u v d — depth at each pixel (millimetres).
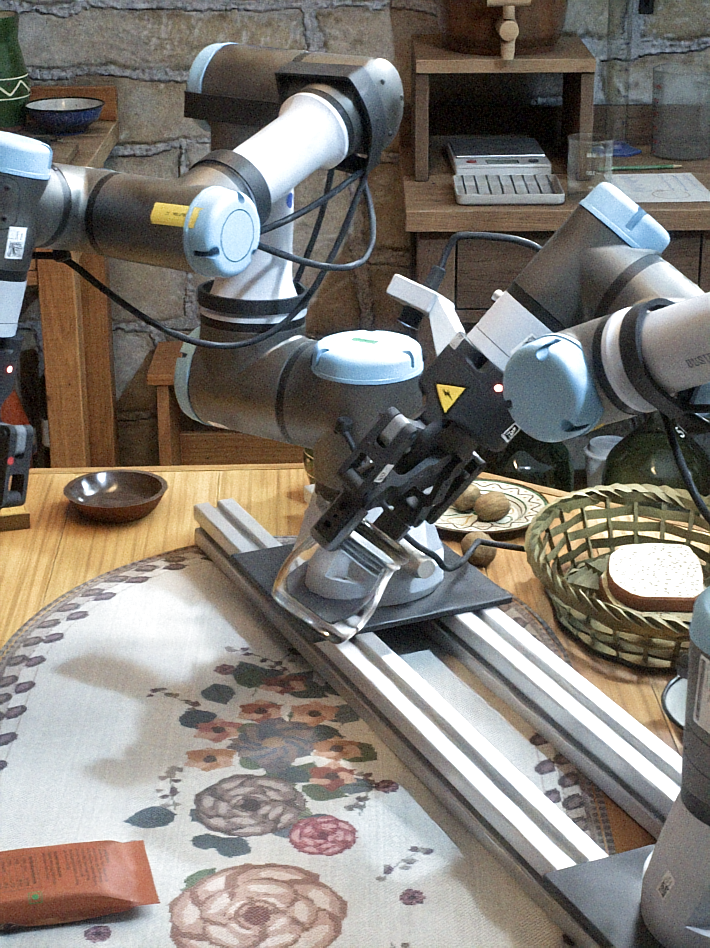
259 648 1556
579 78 3032
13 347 1330
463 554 1719
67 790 1345
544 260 1222
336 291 3472
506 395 1119
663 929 1087
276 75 1453
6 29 3165
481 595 1545
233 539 1674
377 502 1234
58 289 3030
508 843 1248
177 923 1191
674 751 1394
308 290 1474
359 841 1279
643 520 1814
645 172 3127
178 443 3478
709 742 1047
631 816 1306
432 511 1315
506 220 2881
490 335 1226
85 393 3137
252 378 1540
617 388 1080
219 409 1569
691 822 1074
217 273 1307
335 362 1480
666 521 1813
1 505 1317
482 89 3337
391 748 1395
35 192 1303
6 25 3162
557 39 3066
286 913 1200
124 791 1343
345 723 1435
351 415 1488
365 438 1212
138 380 3539
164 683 1499
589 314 1215
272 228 1403
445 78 3330
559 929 1182
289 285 1557
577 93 3062
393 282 1277
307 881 1234
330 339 1524
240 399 1549
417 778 1357
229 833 1290
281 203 1526
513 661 1446
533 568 1575
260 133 1391
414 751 1364
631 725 1349
